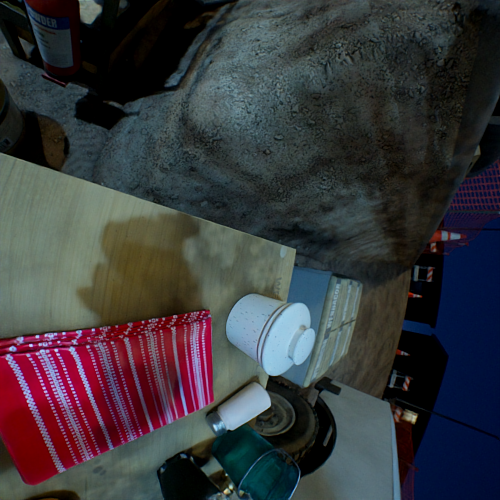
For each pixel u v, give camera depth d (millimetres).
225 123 587
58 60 323
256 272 289
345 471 494
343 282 1221
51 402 91
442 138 464
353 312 1557
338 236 1666
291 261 356
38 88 459
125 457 132
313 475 489
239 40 600
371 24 293
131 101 717
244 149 680
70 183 124
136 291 168
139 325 162
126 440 127
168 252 193
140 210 171
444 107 359
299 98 501
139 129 668
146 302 175
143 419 148
